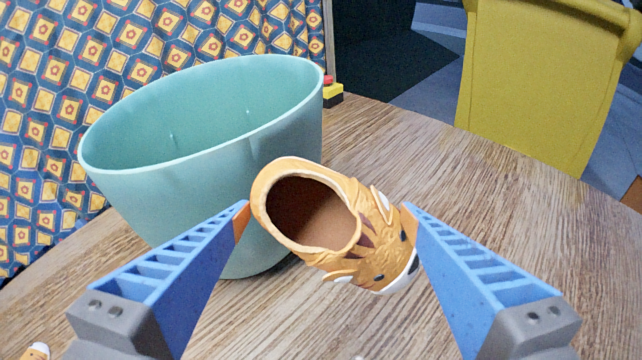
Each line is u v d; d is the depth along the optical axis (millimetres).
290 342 295
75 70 367
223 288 358
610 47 618
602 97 749
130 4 386
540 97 990
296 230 178
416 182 505
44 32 277
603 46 643
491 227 403
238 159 203
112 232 445
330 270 146
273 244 296
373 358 272
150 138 385
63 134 388
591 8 548
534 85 985
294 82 385
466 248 94
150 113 378
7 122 277
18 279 327
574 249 334
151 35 441
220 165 196
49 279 343
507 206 434
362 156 582
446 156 563
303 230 178
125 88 467
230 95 441
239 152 200
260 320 319
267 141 212
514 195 452
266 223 134
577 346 214
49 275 350
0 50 217
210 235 105
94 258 393
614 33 572
